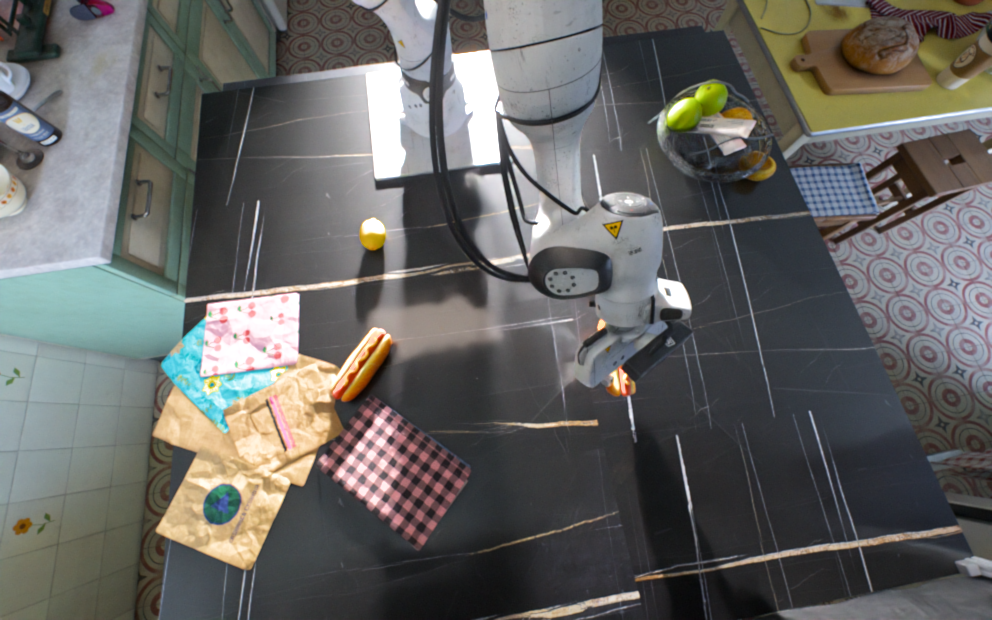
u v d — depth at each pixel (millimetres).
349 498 657
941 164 1437
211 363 723
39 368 1201
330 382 710
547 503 656
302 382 714
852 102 1124
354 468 656
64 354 1280
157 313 1156
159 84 1139
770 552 635
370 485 648
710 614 608
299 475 666
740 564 630
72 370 1297
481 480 666
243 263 789
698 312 761
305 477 665
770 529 645
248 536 638
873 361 733
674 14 2290
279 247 800
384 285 776
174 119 1173
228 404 701
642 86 936
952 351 1675
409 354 733
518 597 614
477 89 918
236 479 664
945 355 1669
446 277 782
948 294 1755
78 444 1278
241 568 625
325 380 715
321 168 860
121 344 1351
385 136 875
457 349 736
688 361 731
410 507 639
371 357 686
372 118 891
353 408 702
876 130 1241
